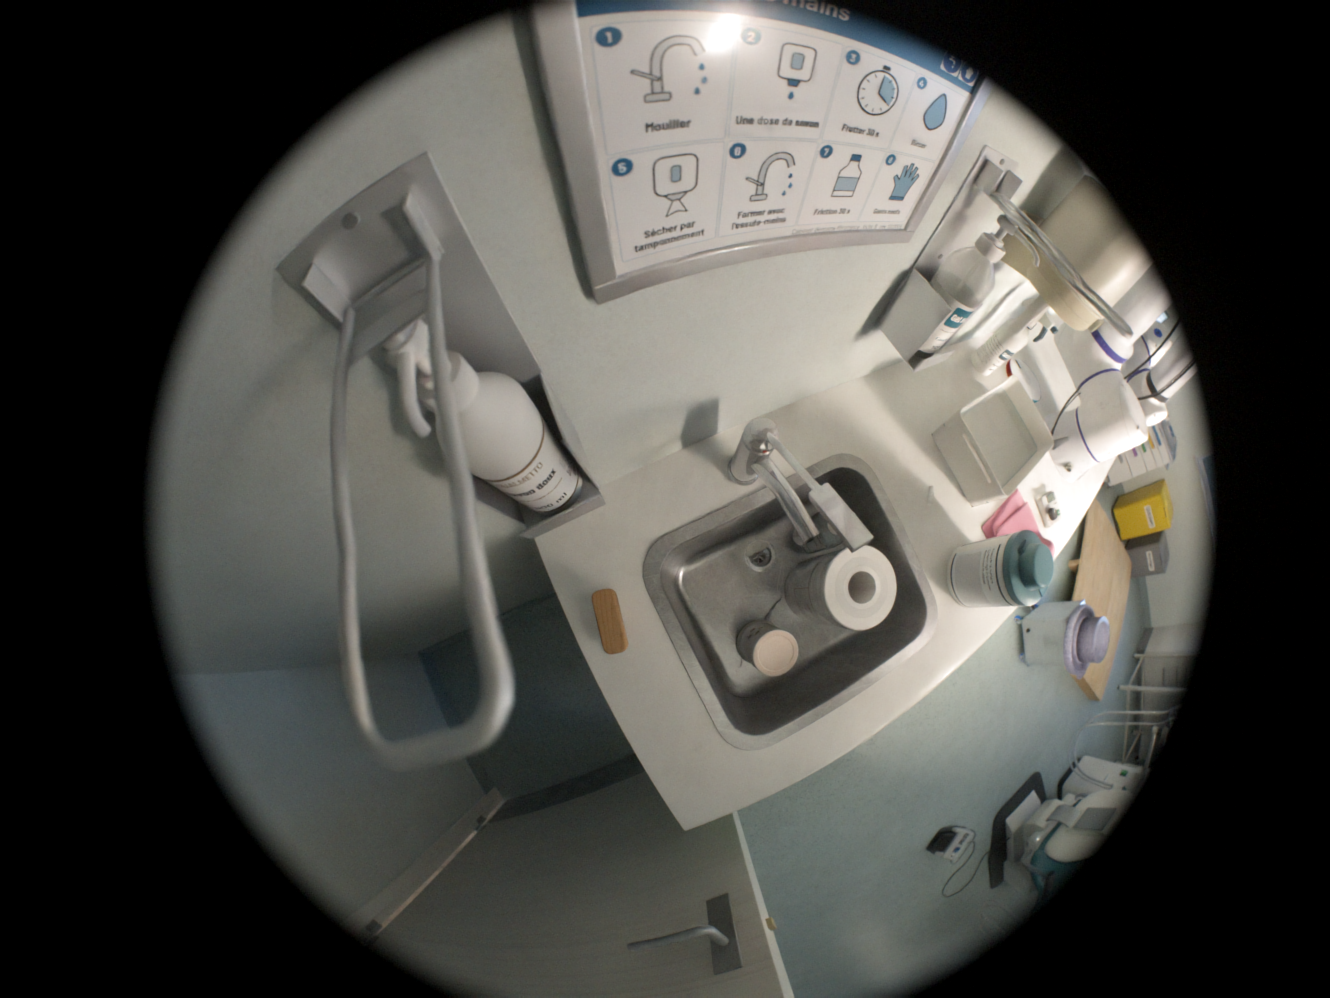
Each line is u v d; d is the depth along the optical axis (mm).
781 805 1179
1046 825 708
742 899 333
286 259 65
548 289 193
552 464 273
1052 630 1045
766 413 594
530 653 1326
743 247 211
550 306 207
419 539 409
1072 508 564
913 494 565
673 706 491
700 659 520
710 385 419
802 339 397
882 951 817
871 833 1116
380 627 667
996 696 1250
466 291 159
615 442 449
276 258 61
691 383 395
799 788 1197
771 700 580
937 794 1144
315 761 475
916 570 533
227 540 156
